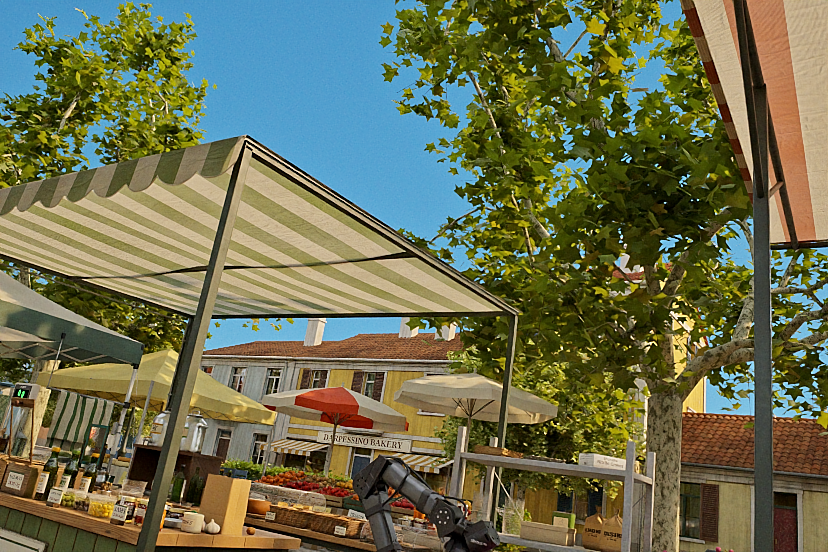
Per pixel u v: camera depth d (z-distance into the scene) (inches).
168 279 187.50
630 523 125.28
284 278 169.44
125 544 84.96
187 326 245.05
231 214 95.73
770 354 51.41
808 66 56.62
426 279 156.97
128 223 145.78
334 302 193.64
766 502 48.22
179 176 102.78
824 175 75.91
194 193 121.95
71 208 142.40
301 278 165.07
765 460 49.15
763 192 55.46
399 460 72.42
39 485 100.83
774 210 87.95
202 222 135.73
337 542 149.96
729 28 53.23
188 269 176.62
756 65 55.85
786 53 55.32
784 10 50.34
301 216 126.24
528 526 139.60
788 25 51.92
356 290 171.41
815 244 96.65
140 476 219.45
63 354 304.50
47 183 125.52
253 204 123.21
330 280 163.89
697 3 50.86
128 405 268.35
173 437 85.87
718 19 52.35
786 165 74.85
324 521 155.31
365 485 69.67
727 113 65.72
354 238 134.89
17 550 95.43
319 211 123.16
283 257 150.65
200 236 144.67
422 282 159.39
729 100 63.49
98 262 177.42
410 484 68.00
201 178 115.33
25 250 179.54
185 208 129.51
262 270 165.58
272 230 134.48
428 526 159.50
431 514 65.78
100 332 260.71
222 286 191.16
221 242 93.97
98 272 190.43
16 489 102.43
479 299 170.90
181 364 241.44
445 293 167.70
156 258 170.78
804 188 80.15
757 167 54.31
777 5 49.91
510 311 174.27
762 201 55.55
